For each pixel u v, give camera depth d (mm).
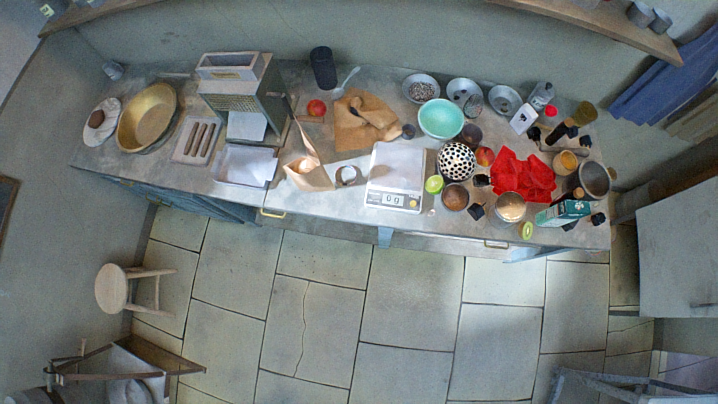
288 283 1596
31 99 737
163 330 1475
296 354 1448
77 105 1014
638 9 453
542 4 491
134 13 846
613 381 1174
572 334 1412
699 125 789
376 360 1433
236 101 763
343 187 896
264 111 801
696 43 498
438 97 969
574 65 844
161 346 1433
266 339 1478
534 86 1004
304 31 949
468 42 884
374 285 1586
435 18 818
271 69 783
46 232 886
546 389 1302
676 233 997
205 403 1314
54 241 934
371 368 1417
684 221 953
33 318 748
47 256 885
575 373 1141
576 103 1000
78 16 602
